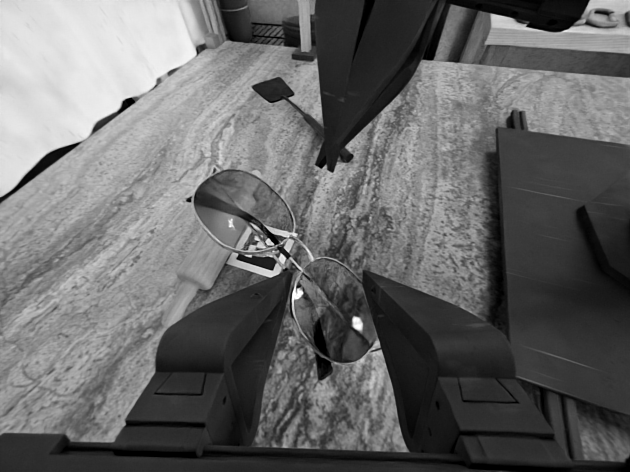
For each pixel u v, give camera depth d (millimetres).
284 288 131
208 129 494
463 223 344
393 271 309
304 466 51
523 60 1029
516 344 235
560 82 527
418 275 305
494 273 302
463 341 66
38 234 368
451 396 61
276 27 1224
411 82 557
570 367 223
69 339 283
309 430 228
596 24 575
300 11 577
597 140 384
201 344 70
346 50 101
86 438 233
